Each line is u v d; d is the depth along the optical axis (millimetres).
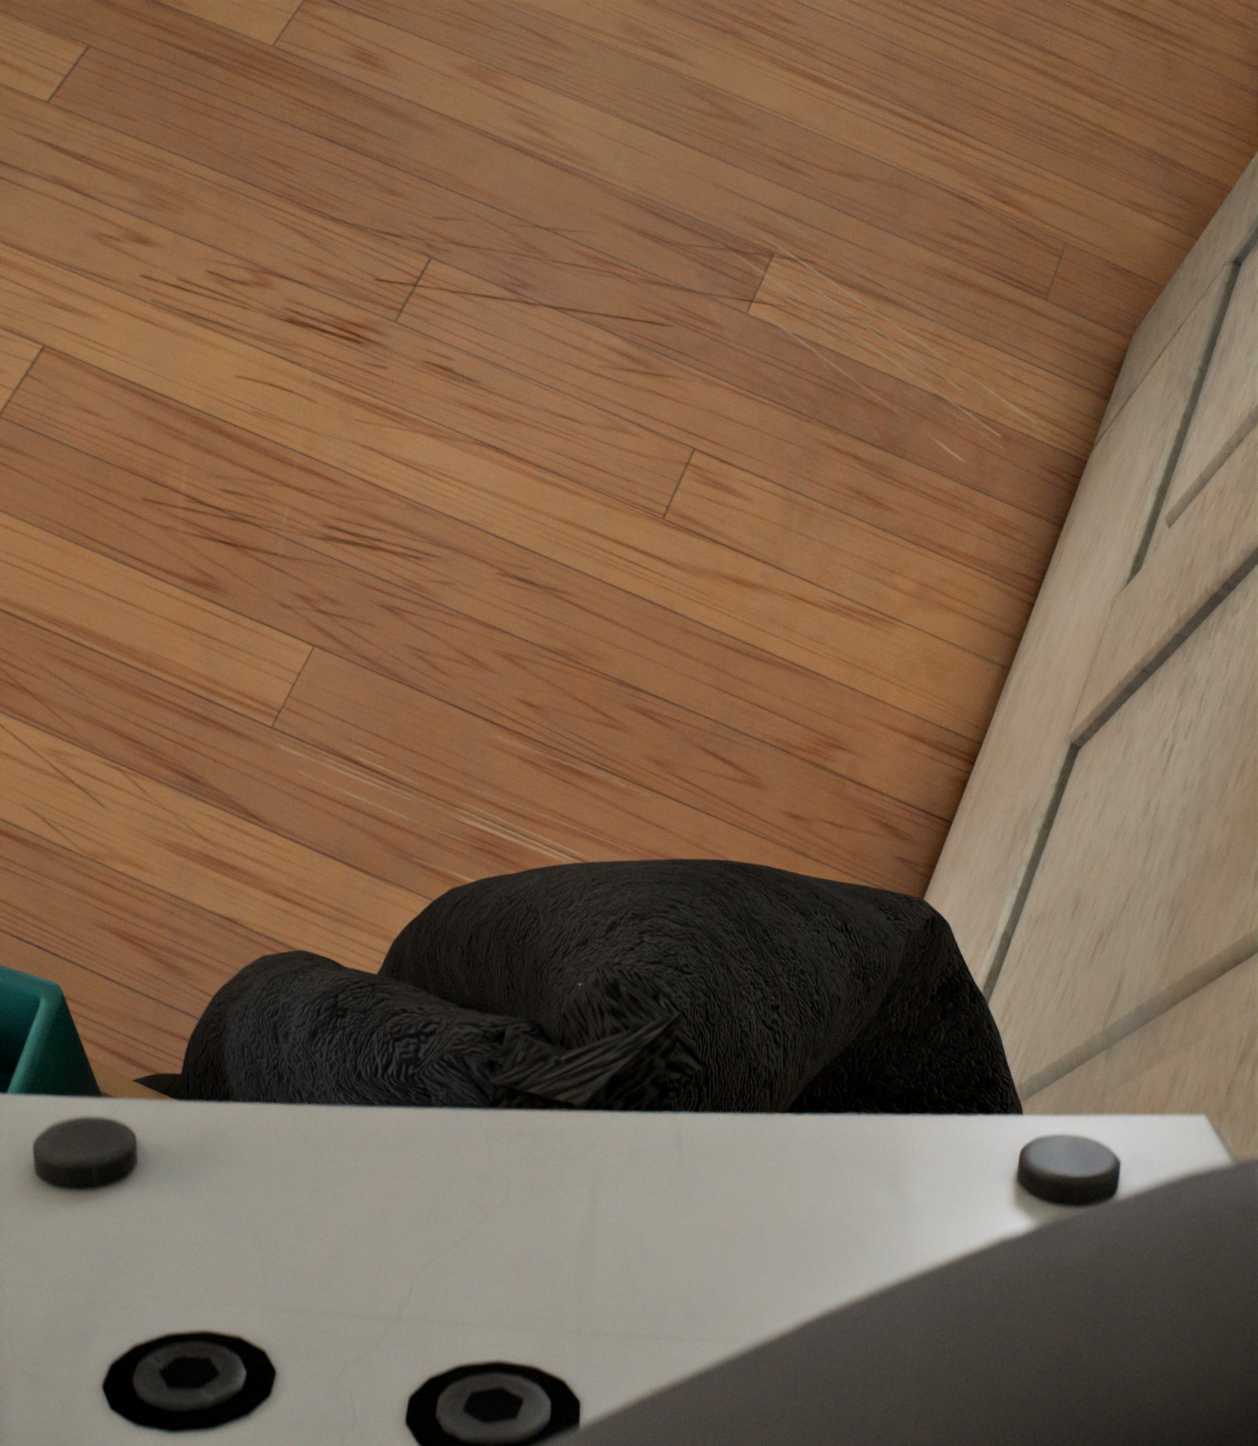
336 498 1192
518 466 1223
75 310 1213
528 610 1185
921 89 1411
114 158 1264
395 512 1196
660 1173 115
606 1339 98
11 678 1110
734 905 228
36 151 1256
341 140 1301
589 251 1299
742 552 1227
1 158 1249
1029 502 1281
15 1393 91
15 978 235
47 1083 241
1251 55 1492
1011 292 1349
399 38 1345
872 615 1226
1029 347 1332
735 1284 104
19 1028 255
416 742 1139
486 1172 115
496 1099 171
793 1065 217
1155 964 646
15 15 1298
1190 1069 554
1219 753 685
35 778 1089
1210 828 655
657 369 1271
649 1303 102
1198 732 726
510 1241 107
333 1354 96
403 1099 194
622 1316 100
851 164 1369
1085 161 1412
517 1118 122
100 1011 1044
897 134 1389
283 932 1080
